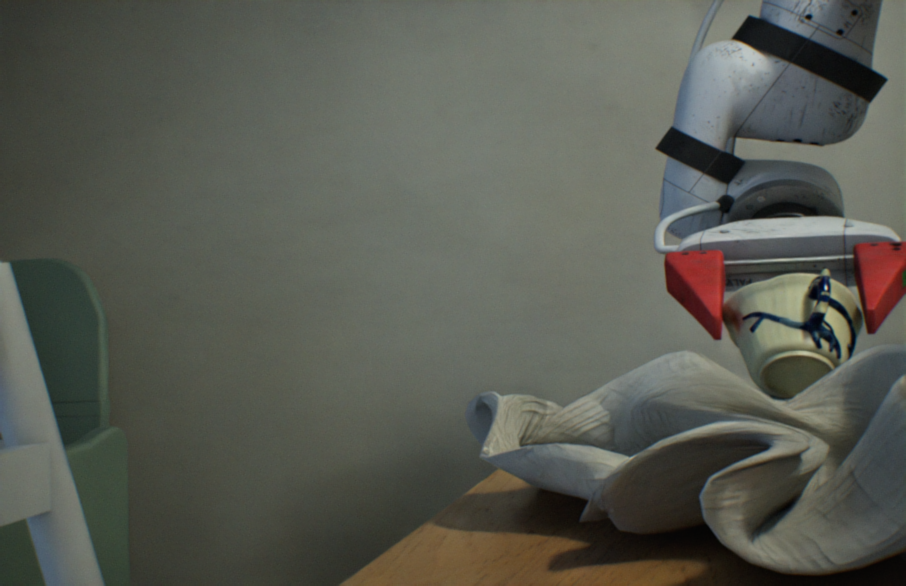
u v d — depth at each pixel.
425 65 1.642
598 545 0.624
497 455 0.680
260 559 1.723
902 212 1.537
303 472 1.704
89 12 1.729
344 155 1.670
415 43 1.643
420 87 1.645
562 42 1.606
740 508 0.546
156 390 1.739
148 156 1.723
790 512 0.572
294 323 1.695
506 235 1.633
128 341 1.743
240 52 1.690
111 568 1.404
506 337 1.641
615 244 1.607
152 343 1.737
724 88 1.039
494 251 1.638
